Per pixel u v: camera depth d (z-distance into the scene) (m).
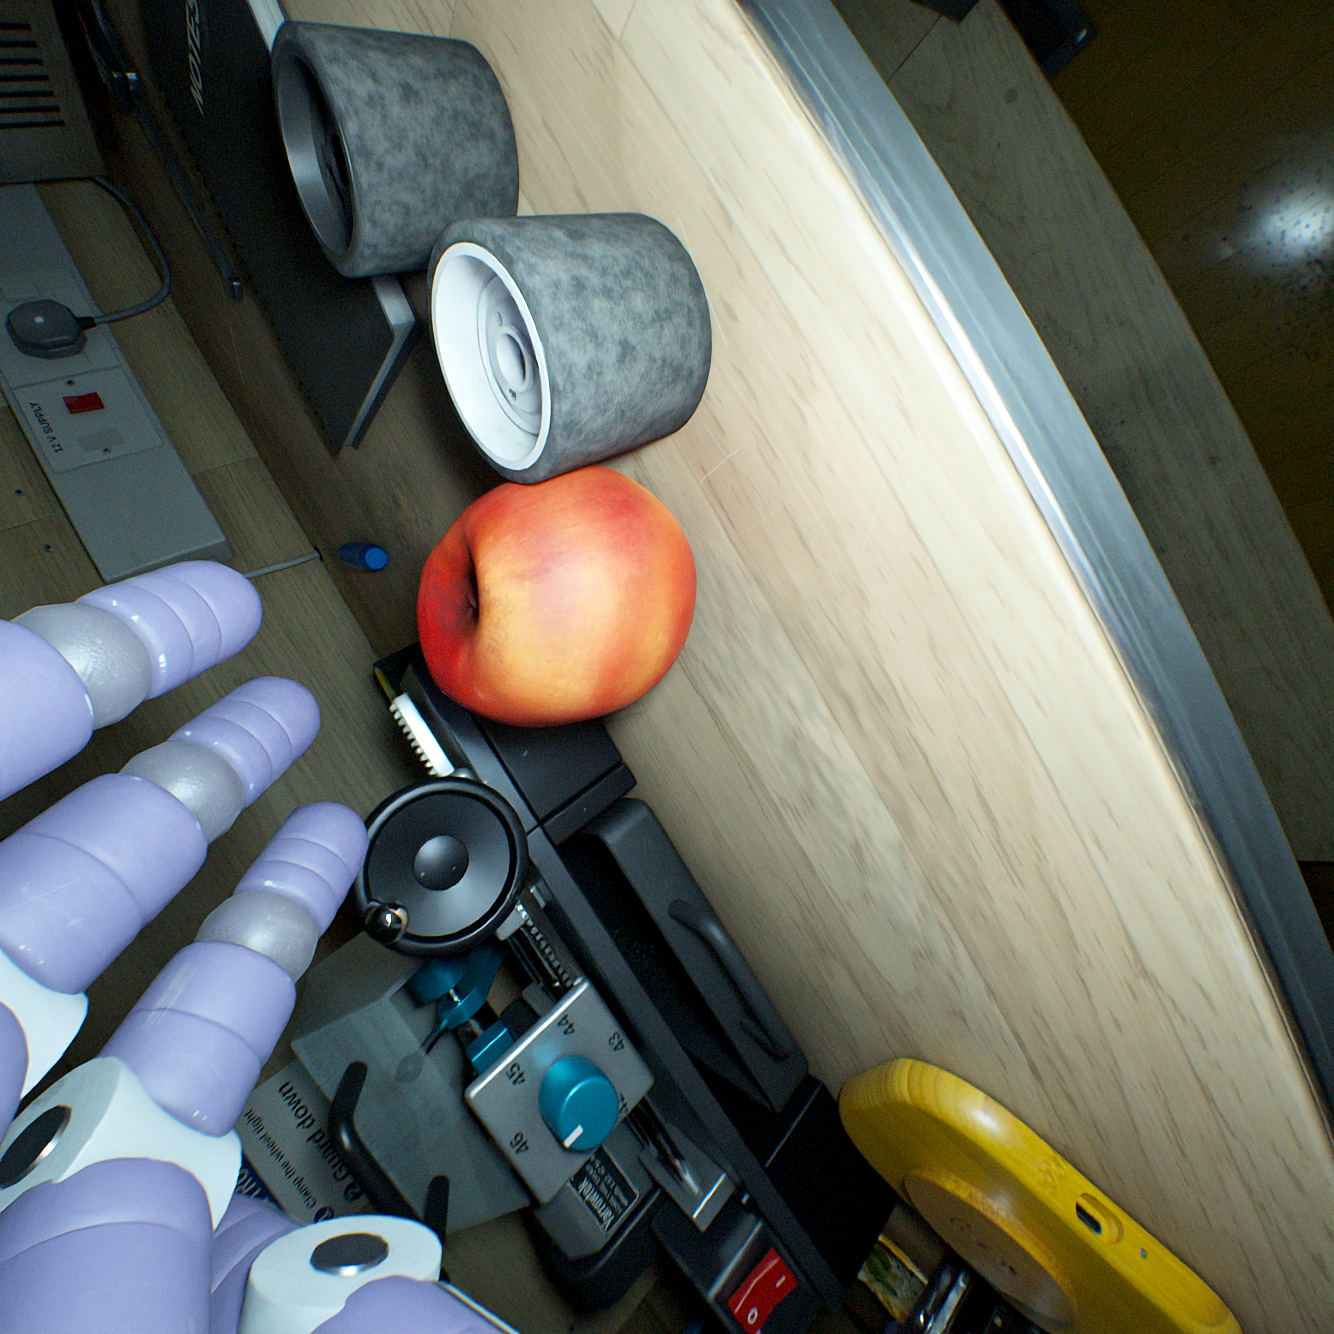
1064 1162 0.137
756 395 0.104
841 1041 0.205
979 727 0.102
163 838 0.062
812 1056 0.232
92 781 0.062
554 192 0.117
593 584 0.104
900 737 0.117
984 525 0.085
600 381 0.091
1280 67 0.459
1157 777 0.082
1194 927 0.087
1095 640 0.081
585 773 0.219
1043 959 0.115
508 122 0.114
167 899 0.063
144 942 0.434
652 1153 0.245
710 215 0.094
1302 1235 0.094
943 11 0.431
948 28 0.462
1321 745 0.498
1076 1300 0.139
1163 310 0.452
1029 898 0.111
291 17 0.158
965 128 0.491
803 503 0.108
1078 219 0.465
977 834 0.113
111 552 0.450
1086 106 0.575
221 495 0.545
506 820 0.183
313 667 0.548
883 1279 0.295
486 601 0.105
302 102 0.113
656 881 0.222
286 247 0.216
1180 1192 0.114
